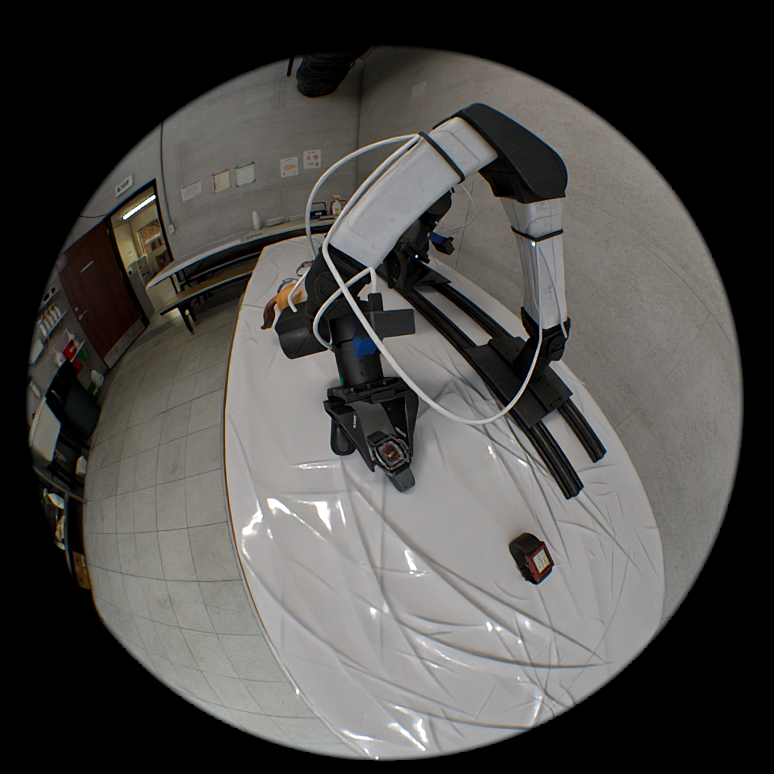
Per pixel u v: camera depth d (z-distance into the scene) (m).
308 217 0.168
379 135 1.013
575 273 0.526
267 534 0.232
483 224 0.820
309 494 0.278
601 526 0.232
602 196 0.230
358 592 0.205
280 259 0.839
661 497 0.289
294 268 0.747
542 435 0.316
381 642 0.161
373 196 0.136
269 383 0.387
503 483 0.299
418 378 0.414
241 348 0.430
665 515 0.247
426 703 0.084
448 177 0.120
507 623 0.165
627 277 0.326
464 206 0.856
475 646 0.149
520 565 0.217
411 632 0.171
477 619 0.177
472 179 0.693
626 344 0.426
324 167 1.551
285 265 0.778
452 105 0.355
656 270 0.200
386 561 0.233
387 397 0.256
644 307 0.307
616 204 0.201
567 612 0.150
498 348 0.415
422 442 0.337
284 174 1.443
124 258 2.101
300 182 1.620
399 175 0.120
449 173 0.116
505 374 0.385
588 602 0.148
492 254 0.873
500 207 0.671
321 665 0.125
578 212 0.366
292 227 1.521
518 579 0.207
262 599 0.172
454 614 0.186
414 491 0.292
